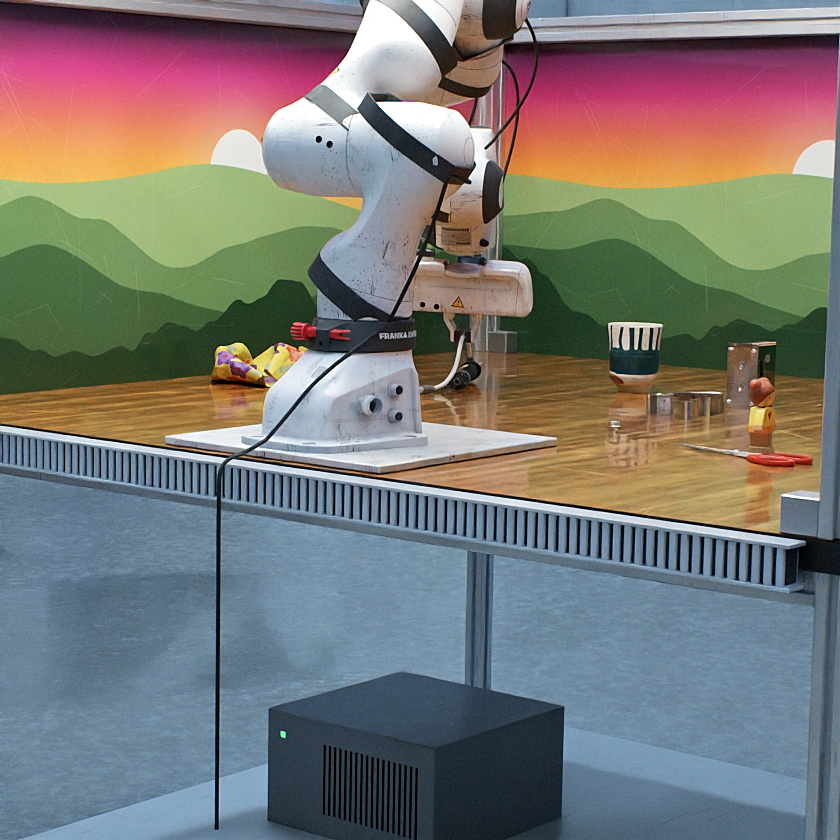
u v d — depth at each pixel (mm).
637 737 4408
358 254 2359
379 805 2937
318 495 2216
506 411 2799
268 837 3006
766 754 4297
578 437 2545
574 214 3579
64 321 2967
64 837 2990
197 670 4920
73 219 2962
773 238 3338
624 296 3528
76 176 2958
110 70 2989
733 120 3366
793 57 3287
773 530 1915
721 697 4753
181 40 3091
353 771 2963
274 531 6776
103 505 7224
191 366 3171
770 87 3318
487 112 3629
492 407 2842
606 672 4969
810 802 1914
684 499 2085
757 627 5483
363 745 2947
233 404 2826
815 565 1878
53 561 6212
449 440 2424
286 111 2407
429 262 3059
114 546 6468
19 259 2893
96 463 2435
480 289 3051
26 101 2876
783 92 3304
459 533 2098
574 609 5666
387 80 2420
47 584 5877
